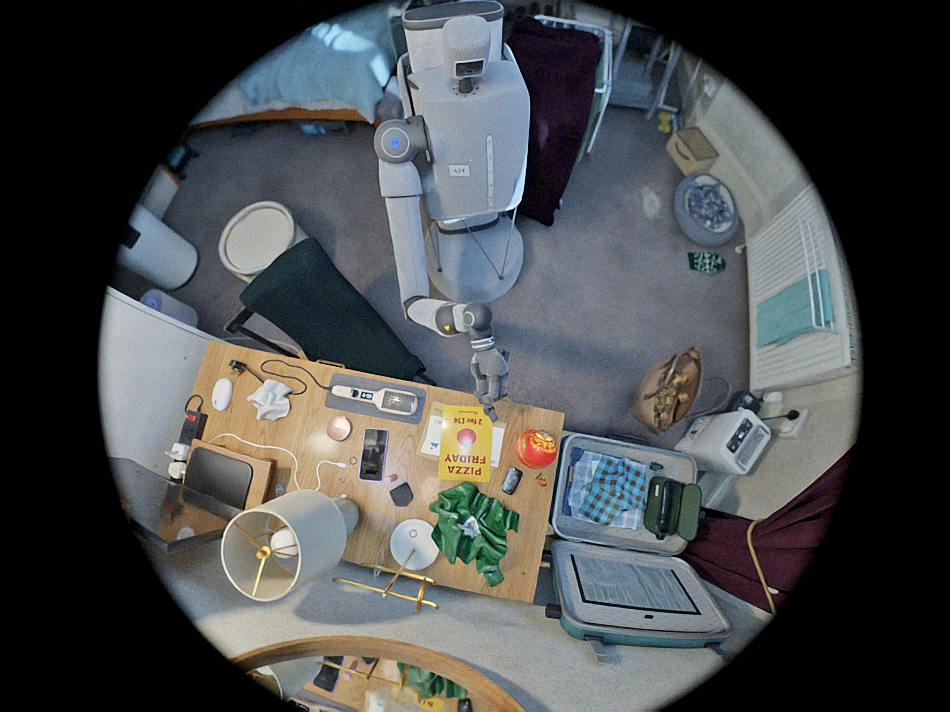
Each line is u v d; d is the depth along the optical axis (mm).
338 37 1615
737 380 1739
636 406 1633
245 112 1857
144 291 1918
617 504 1108
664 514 1172
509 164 1097
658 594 873
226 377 1008
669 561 1032
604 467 1152
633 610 804
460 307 845
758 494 1222
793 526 740
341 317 1241
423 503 922
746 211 1904
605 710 479
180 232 2008
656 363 1701
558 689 542
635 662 657
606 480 1118
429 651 559
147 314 860
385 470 943
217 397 958
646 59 2320
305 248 1010
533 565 883
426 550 888
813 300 1174
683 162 1988
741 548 898
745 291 1853
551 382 1751
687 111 2103
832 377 1155
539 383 1751
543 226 1952
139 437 886
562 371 1763
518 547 894
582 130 1287
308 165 2089
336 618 641
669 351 1779
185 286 1913
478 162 1046
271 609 601
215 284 1909
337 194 2028
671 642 707
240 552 591
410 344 1806
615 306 1838
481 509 881
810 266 1256
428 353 1794
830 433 1069
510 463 943
